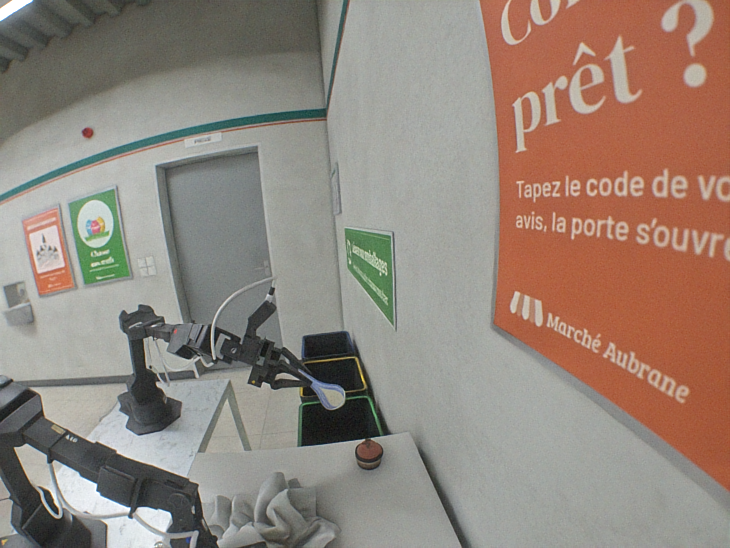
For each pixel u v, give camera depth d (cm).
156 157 203.2
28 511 29.8
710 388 8.7
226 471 60.1
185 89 186.6
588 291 18.1
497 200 28.3
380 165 76.0
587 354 18.6
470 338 40.1
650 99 9.2
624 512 13.9
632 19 7.7
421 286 58.4
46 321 234.0
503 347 31.9
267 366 48.1
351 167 124.6
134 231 221.4
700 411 9.2
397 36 44.3
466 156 33.4
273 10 170.0
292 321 266.5
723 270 7.8
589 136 14.7
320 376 165.4
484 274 34.5
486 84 25.1
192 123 198.2
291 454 65.4
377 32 54.6
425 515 46.6
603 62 11.2
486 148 28.7
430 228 49.6
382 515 47.8
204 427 81.2
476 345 38.5
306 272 253.0
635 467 13.8
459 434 45.6
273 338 286.8
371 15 55.4
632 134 11.4
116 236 218.9
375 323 113.7
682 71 6.6
